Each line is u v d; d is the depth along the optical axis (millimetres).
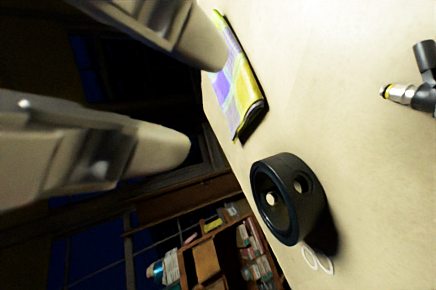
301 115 177
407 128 99
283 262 286
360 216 138
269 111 233
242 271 998
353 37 116
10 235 1183
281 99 203
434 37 82
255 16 219
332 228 168
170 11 55
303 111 173
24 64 1411
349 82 124
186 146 81
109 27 1705
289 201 153
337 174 150
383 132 110
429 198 96
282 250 281
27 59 1417
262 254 970
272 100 221
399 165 106
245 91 247
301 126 180
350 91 125
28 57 1419
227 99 354
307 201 156
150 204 1534
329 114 146
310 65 154
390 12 95
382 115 109
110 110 1739
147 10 58
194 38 61
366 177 127
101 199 1448
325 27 133
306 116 171
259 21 213
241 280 1075
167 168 74
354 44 116
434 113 78
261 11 205
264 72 226
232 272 1086
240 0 246
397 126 103
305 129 176
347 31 119
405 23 91
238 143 378
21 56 1399
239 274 1091
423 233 102
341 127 138
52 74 1497
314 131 165
